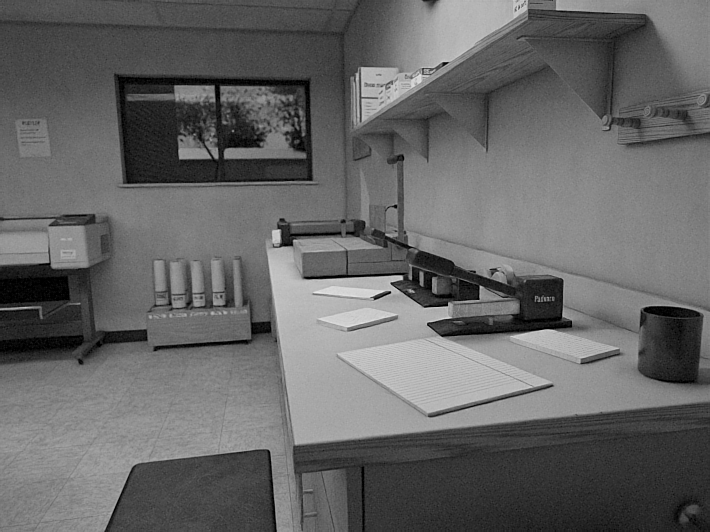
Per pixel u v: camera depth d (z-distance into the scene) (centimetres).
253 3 349.3
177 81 413.4
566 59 105.6
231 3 348.6
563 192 126.4
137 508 196.1
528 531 66.7
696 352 74.7
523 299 105.3
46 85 386.1
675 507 70.5
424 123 223.6
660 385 74.4
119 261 412.5
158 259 410.0
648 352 77.0
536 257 140.2
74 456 238.8
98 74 391.3
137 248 413.6
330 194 435.3
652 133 94.8
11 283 382.0
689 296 90.4
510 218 153.7
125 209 408.0
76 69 388.2
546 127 132.5
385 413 66.9
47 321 409.1
